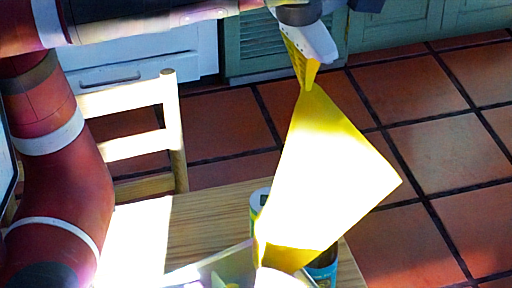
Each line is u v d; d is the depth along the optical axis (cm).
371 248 269.5
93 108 185.0
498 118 314.9
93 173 128.8
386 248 269.4
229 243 169.9
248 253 150.2
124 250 168.7
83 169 127.5
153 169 296.9
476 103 321.3
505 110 318.3
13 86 117.1
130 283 162.6
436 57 343.2
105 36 96.3
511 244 269.8
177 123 192.8
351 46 341.9
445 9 334.0
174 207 177.2
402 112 317.8
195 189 289.3
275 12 118.8
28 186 127.5
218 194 179.9
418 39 348.7
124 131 311.1
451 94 325.3
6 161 120.0
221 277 149.9
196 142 306.5
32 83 117.8
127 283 162.6
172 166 199.1
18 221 122.0
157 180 198.6
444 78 332.6
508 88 327.9
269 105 321.2
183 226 173.3
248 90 327.8
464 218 278.4
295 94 325.9
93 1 93.1
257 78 330.5
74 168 126.7
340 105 320.9
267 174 294.3
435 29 338.9
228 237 171.1
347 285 161.9
